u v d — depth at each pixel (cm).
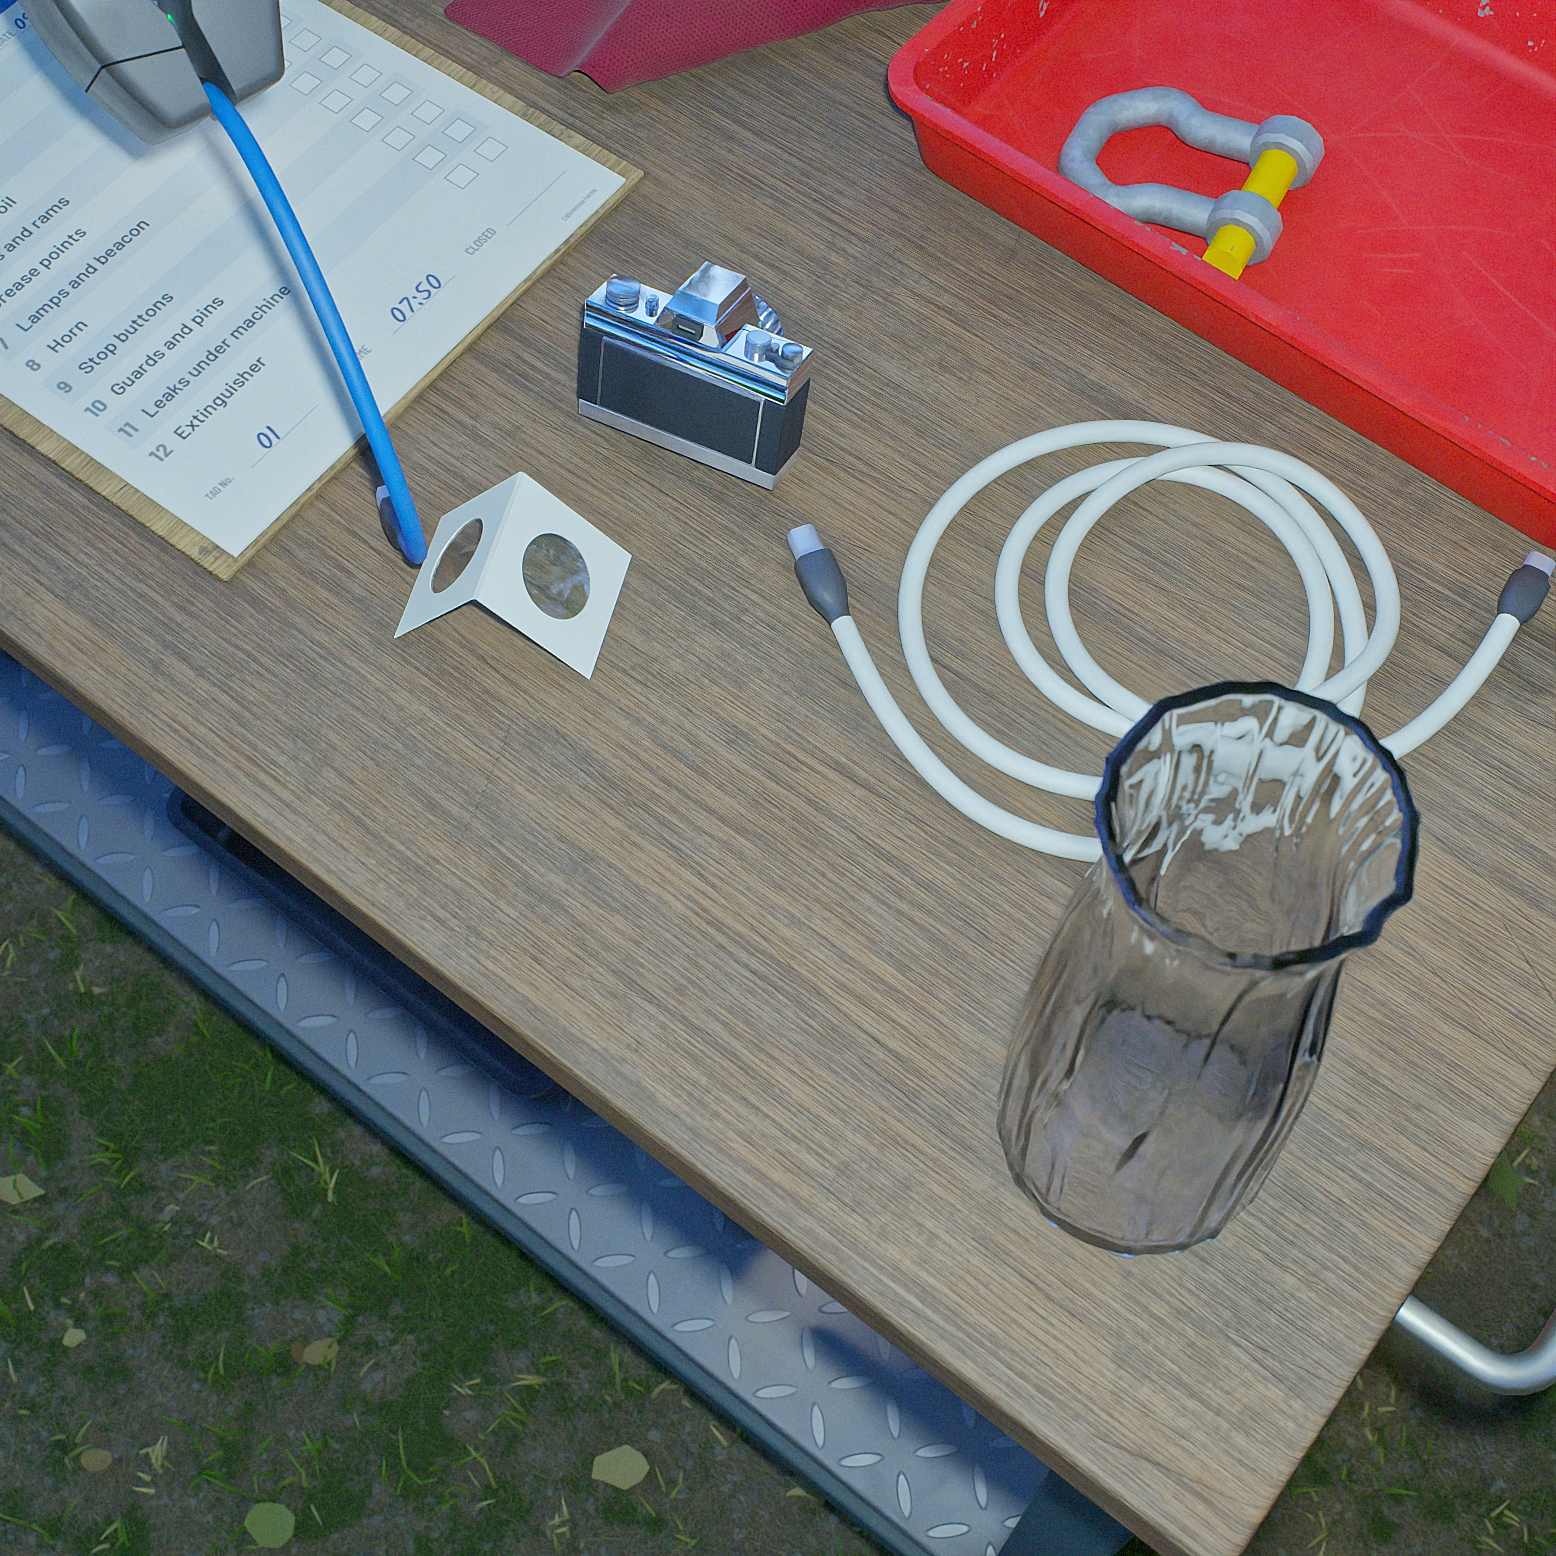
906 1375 116.2
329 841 65.5
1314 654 67.2
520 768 66.6
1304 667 67.2
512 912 64.3
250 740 67.2
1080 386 73.3
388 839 65.5
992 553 70.1
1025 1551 85.0
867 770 66.3
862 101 79.7
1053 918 63.9
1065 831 65.2
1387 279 74.9
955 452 72.0
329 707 67.7
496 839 65.4
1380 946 63.2
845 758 66.6
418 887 64.7
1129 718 65.9
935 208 77.2
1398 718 66.9
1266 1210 59.5
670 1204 120.9
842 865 64.8
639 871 64.8
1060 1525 75.6
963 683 67.8
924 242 76.4
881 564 69.9
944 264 75.9
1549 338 73.5
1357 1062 61.5
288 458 71.7
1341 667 67.8
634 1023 62.5
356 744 67.1
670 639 68.7
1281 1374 57.4
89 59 57.9
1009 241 76.4
